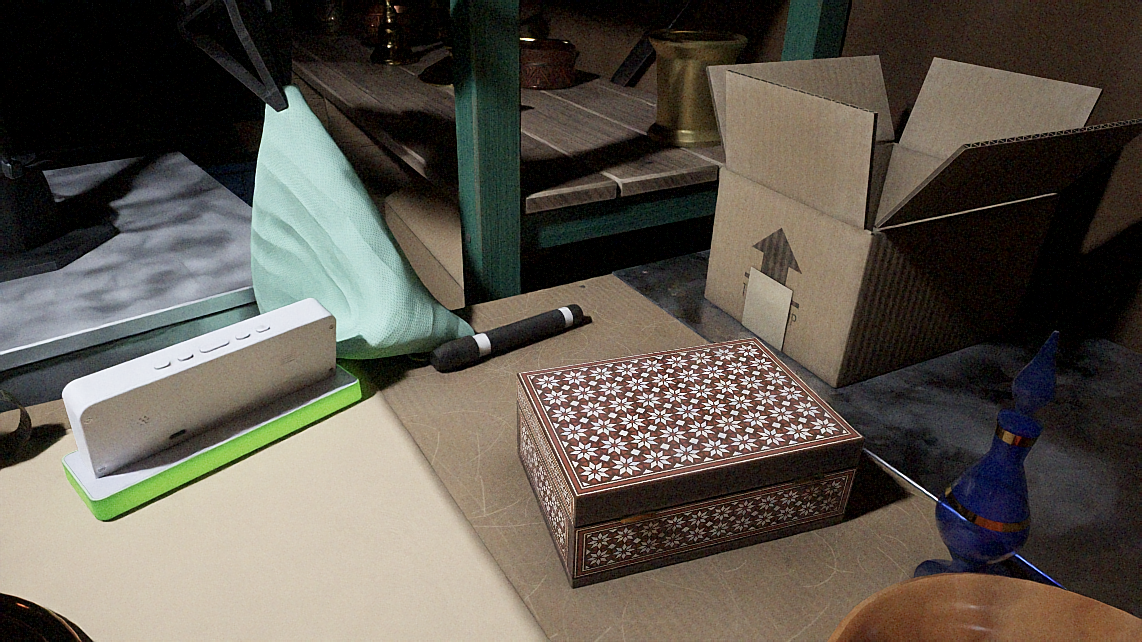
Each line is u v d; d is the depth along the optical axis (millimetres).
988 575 270
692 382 418
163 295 625
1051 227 638
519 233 675
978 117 600
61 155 1718
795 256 531
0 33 1933
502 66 596
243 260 692
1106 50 573
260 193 542
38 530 383
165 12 2095
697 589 362
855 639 252
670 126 831
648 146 825
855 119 442
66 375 575
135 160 957
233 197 844
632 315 614
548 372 423
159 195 842
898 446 468
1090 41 582
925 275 510
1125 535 404
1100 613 260
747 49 905
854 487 432
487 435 466
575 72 1215
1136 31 554
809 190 503
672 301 639
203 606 344
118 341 592
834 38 769
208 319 633
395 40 1224
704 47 766
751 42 896
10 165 643
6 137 687
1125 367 562
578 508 335
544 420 382
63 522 388
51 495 406
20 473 421
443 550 379
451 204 1074
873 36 749
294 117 503
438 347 525
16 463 428
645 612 349
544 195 674
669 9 989
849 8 766
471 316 604
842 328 504
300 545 380
